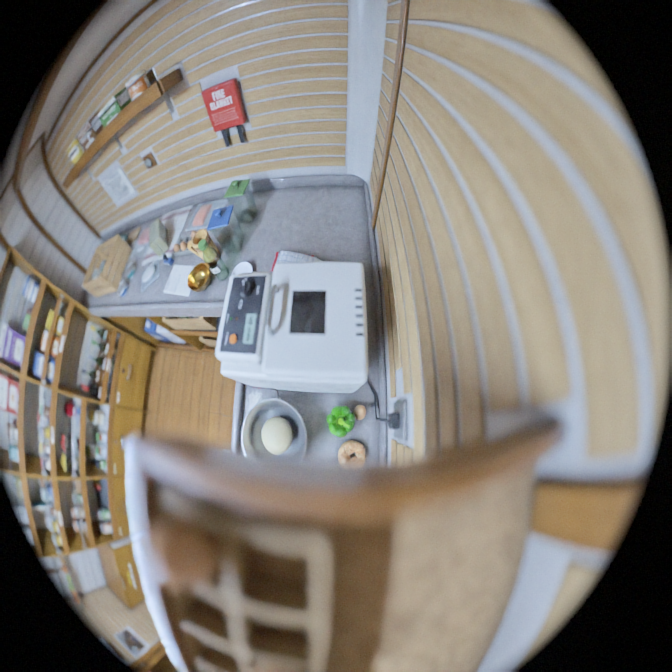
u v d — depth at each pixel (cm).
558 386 7.8
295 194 99.8
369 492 6.9
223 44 35.7
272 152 83.9
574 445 5.3
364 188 96.7
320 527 8.0
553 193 7.1
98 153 49.0
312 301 44.2
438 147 23.9
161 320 114.9
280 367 39.9
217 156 81.3
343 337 41.4
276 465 9.5
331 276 46.2
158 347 172.2
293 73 51.9
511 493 8.2
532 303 11.0
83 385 81.7
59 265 61.9
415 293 39.0
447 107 18.7
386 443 55.6
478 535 7.6
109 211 88.2
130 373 129.6
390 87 39.3
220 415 150.8
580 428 5.1
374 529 8.8
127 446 111.6
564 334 7.8
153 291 85.0
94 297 89.4
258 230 92.3
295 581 7.6
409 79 27.1
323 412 65.1
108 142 48.1
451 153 20.6
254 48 40.5
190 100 52.2
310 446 61.6
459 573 6.7
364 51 42.8
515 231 12.3
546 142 6.2
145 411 143.7
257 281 47.1
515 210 11.8
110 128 35.1
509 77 6.5
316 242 87.8
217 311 80.3
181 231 97.4
